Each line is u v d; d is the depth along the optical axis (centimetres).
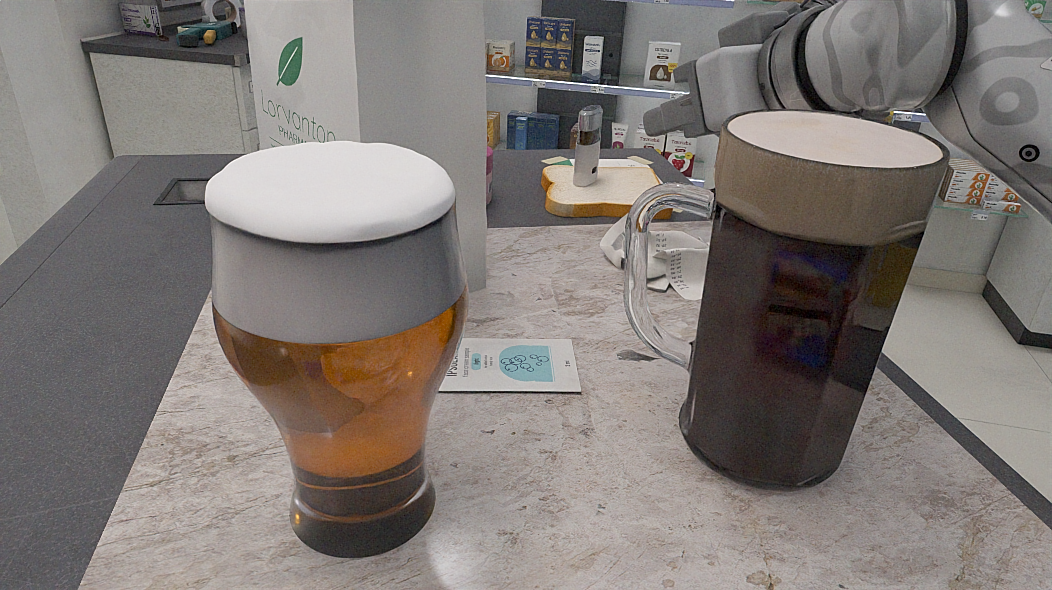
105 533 30.0
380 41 39.4
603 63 261.9
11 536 29.8
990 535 31.9
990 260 271.0
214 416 37.0
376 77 39.8
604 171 71.6
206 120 184.8
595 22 256.1
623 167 73.0
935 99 37.5
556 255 56.2
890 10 34.9
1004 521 32.7
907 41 33.9
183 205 62.5
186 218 60.0
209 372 40.5
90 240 55.5
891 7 34.8
